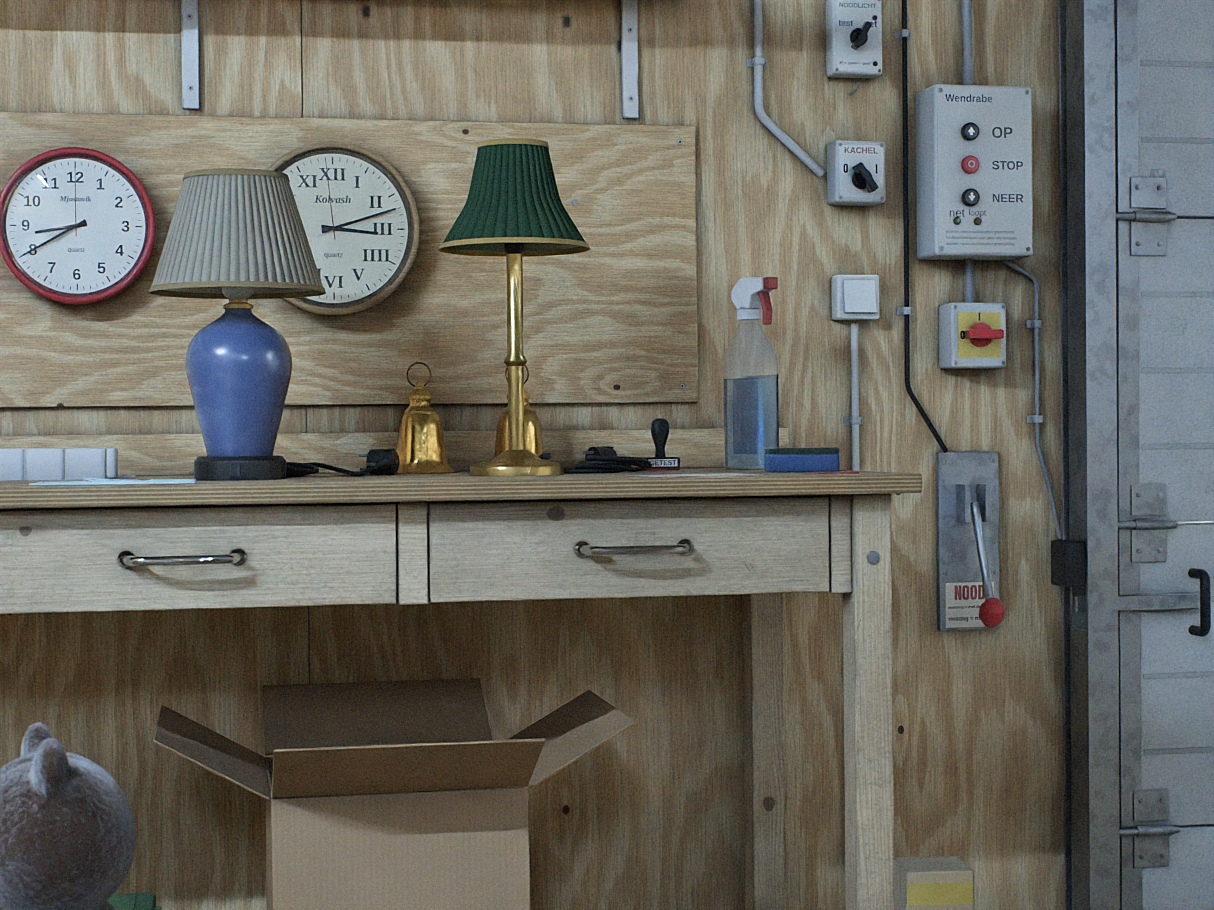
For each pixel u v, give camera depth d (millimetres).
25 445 2791
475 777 2417
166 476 2762
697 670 3008
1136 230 3080
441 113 2921
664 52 2986
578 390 2953
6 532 2261
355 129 2884
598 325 2958
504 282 2930
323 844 2419
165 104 2843
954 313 3018
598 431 2952
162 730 2478
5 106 2800
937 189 2984
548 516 2383
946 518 3070
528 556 2379
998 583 3089
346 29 2892
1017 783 3112
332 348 2881
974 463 3078
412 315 2904
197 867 2866
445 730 2799
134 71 2834
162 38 2841
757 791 2941
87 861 1004
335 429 2897
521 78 2944
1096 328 3026
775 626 2943
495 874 2461
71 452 2617
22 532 2264
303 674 2892
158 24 2840
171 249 2445
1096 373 3027
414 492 2315
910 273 3066
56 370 2806
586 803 2977
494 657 2947
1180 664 3113
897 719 3072
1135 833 3080
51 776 995
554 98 2954
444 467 2802
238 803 2876
